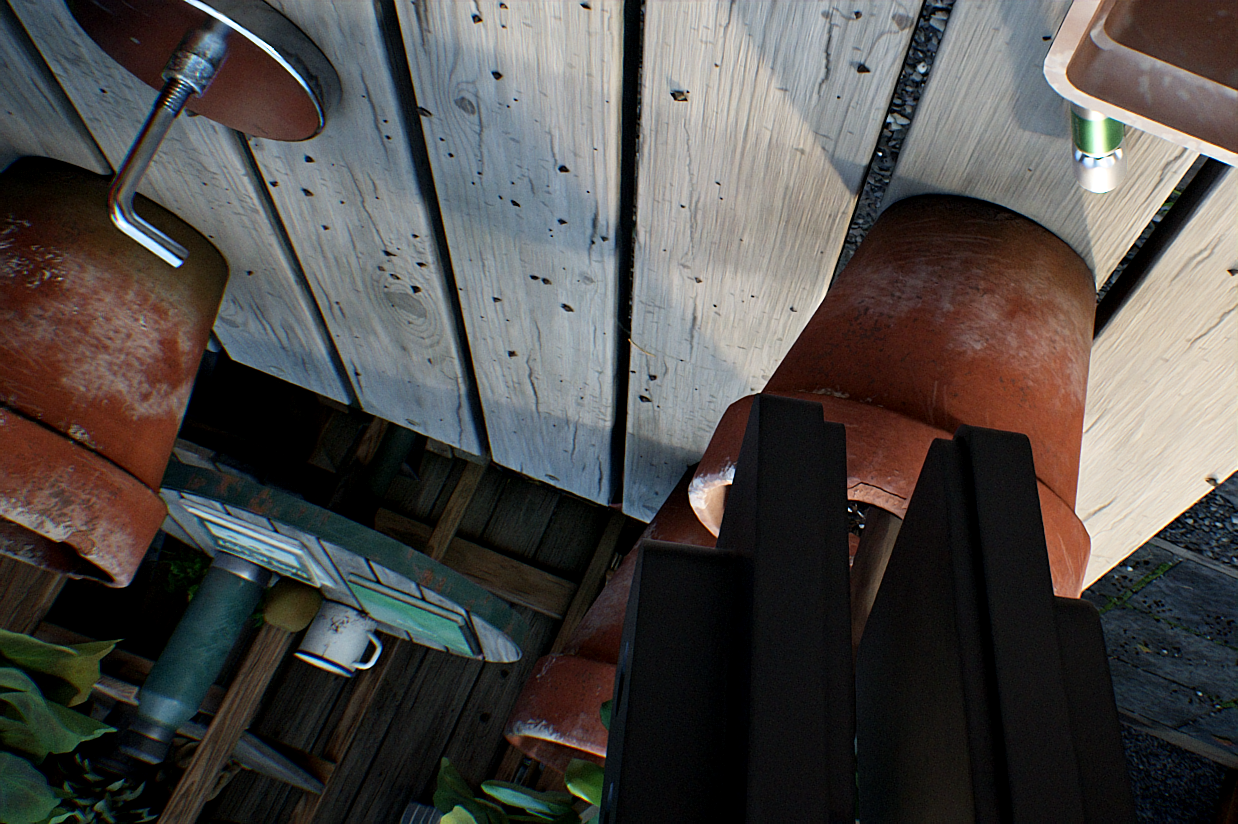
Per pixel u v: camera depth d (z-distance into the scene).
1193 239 0.425
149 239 0.504
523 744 0.731
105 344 0.666
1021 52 0.379
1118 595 3.302
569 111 0.488
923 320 0.421
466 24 0.463
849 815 0.099
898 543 0.134
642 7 1.976
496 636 2.054
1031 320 0.429
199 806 2.285
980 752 0.104
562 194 0.543
